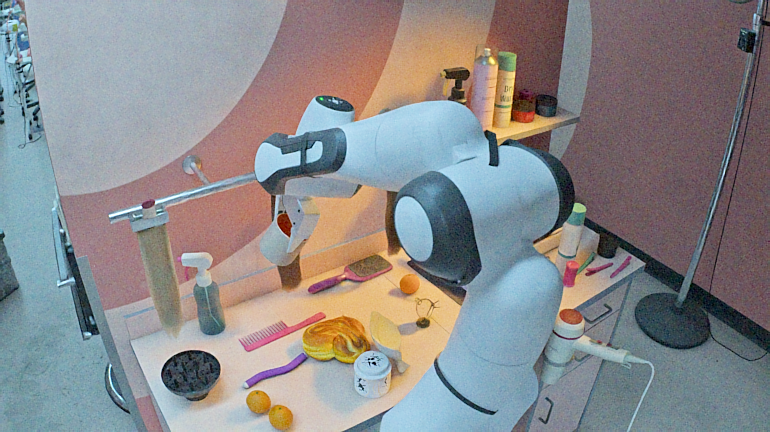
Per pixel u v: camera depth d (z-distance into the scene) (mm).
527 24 1637
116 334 1303
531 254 627
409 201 601
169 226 1272
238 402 1186
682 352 2515
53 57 958
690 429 2112
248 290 1467
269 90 1272
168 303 1174
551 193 639
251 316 1427
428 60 1491
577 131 3242
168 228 1273
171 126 1173
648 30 2646
